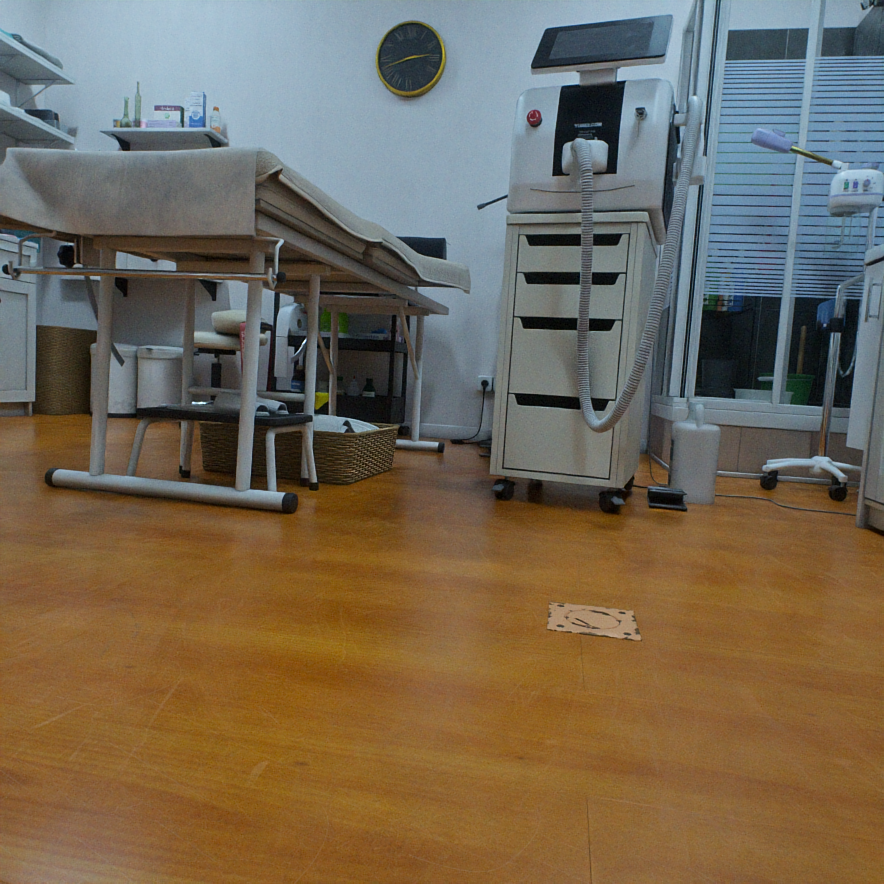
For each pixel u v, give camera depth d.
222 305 3.869
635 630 0.930
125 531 1.298
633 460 2.021
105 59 3.880
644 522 1.699
